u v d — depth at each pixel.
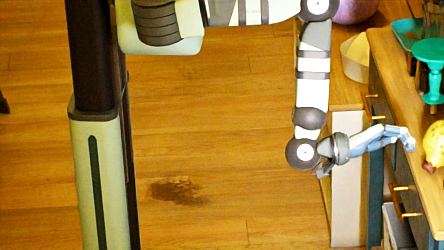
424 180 2.622
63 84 4.660
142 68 4.741
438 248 2.512
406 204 2.775
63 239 3.862
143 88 4.615
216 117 4.428
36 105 4.540
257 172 4.132
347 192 3.686
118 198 2.904
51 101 4.560
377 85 3.076
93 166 2.855
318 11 2.495
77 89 2.780
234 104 4.498
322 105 2.545
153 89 4.607
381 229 3.450
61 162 4.222
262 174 4.121
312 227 3.870
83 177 2.873
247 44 4.871
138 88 4.617
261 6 2.494
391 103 2.893
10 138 4.359
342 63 3.681
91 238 2.956
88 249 2.976
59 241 3.855
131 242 3.028
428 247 2.556
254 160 4.192
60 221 3.942
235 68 4.716
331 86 3.627
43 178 4.145
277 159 4.192
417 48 2.766
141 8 2.479
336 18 3.899
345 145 2.552
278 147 4.253
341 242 3.773
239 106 4.485
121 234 2.953
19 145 4.319
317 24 2.512
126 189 2.939
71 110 2.807
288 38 4.900
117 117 2.820
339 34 3.891
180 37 2.510
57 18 5.111
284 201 3.990
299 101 2.543
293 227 3.873
